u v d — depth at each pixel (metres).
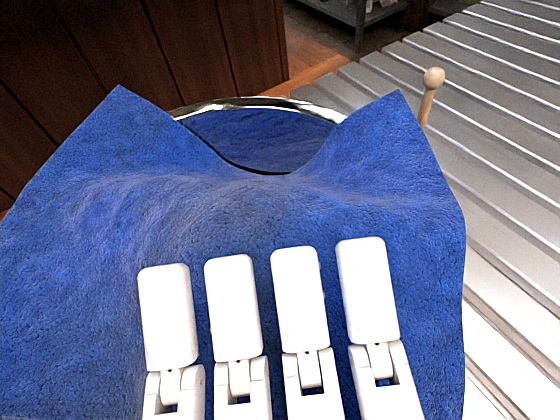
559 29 0.402
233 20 0.501
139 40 0.450
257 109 0.247
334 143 0.221
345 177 0.207
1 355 0.147
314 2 1.981
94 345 0.155
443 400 0.120
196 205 0.151
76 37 0.412
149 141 0.241
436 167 0.174
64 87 0.439
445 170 0.291
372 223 0.142
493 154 0.295
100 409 0.141
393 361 0.090
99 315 0.162
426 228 0.141
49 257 0.181
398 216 0.144
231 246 0.133
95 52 0.432
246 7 0.499
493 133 0.312
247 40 0.533
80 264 0.176
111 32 0.428
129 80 0.476
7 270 0.174
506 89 0.354
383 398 0.085
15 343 0.151
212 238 0.134
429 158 0.178
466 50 0.408
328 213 0.144
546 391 0.186
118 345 0.154
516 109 0.327
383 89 0.374
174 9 0.450
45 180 0.208
